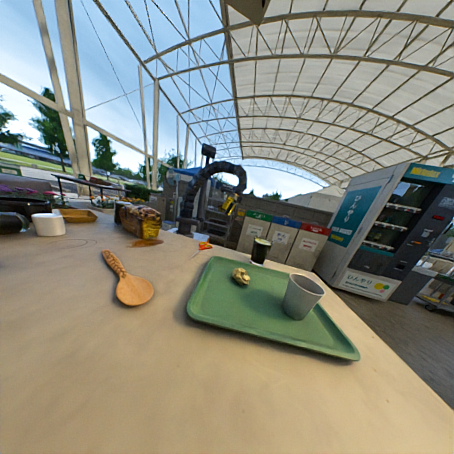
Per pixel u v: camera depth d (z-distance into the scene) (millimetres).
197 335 201
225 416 131
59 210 547
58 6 2902
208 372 161
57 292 218
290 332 240
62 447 99
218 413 132
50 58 3296
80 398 122
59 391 123
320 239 1792
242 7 717
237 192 563
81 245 369
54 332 165
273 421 135
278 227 1871
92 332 174
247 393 151
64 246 346
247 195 2516
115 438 107
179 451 108
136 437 110
